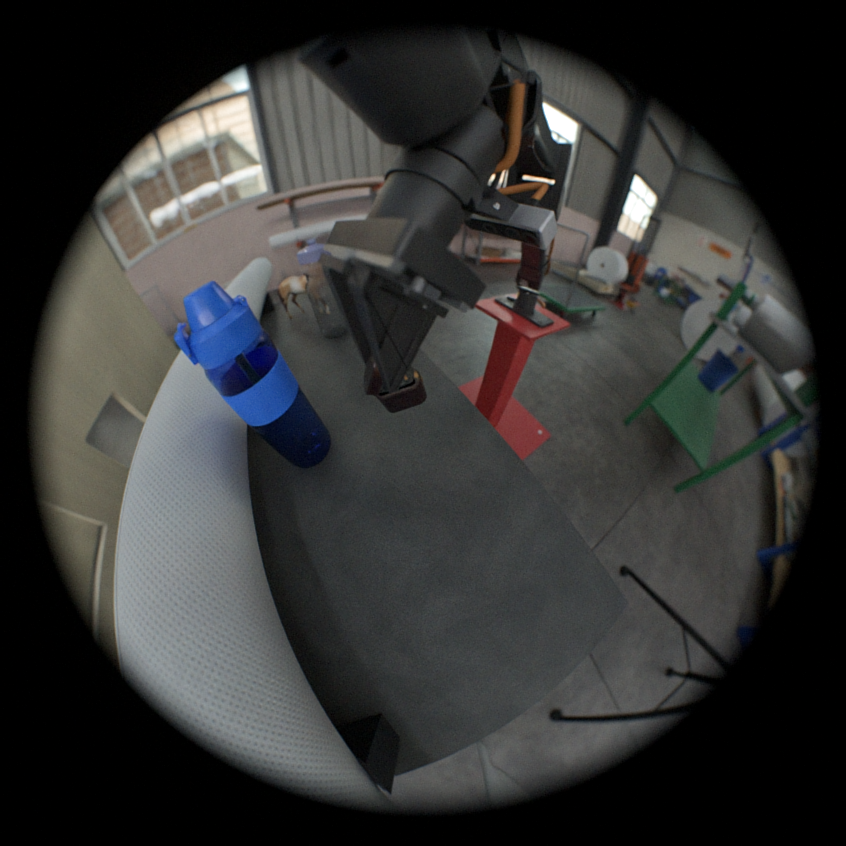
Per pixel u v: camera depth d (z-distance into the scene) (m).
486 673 0.125
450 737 0.077
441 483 0.259
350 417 0.320
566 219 3.210
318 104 0.828
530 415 1.050
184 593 0.059
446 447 0.290
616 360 1.430
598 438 0.970
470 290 0.109
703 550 0.487
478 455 0.282
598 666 0.346
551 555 0.199
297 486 0.252
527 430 0.995
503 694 0.107
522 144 0.092
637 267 3.036
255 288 0.445
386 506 0.242
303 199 1.773
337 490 0.252
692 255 2.991
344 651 0.139
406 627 0.160
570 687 0.321
